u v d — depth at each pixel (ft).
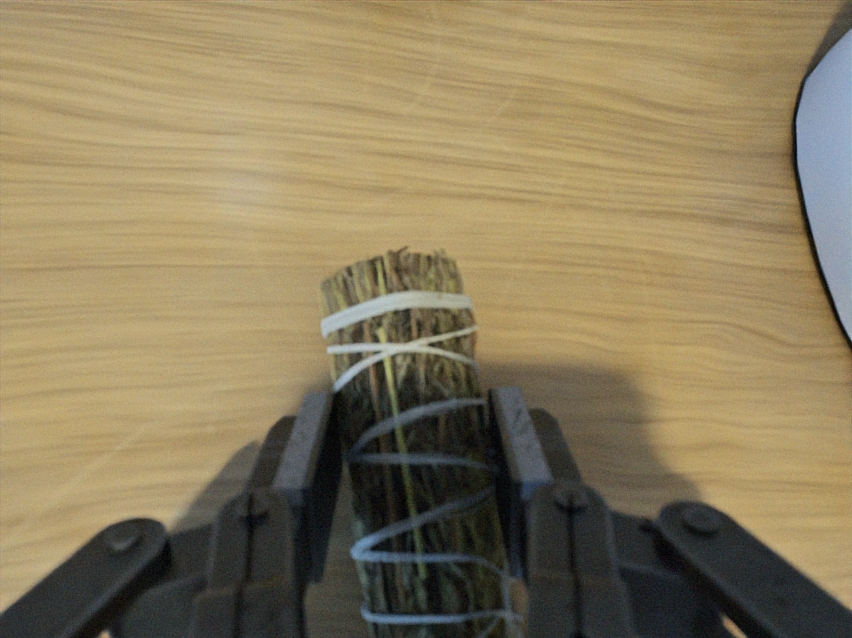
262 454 0.388
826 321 0.599
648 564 0.287
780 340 0.585
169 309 0.524
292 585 0.253
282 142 0.599
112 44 0.617
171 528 0.463
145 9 0.639
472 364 0.446
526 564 0.327
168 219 0.555
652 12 0.727
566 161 0.631
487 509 0.403
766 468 0.537
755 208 0.639
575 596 0.230
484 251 0.582
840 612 0.237
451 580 0.368
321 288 0.472
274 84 0.623
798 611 0.239
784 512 0.524
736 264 0.611
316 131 0.608
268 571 0.270
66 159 0.564
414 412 0.403
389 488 0.390
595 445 0.526
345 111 0.621
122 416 0.488
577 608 0.225
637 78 0.685
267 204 0.572
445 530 0.377
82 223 0.543
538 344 0.553
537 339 0.555
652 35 0.713
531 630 0.217
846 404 0.569
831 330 0.596
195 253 0.546
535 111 0.650
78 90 0.593
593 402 0.540
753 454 0.540
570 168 0.629
